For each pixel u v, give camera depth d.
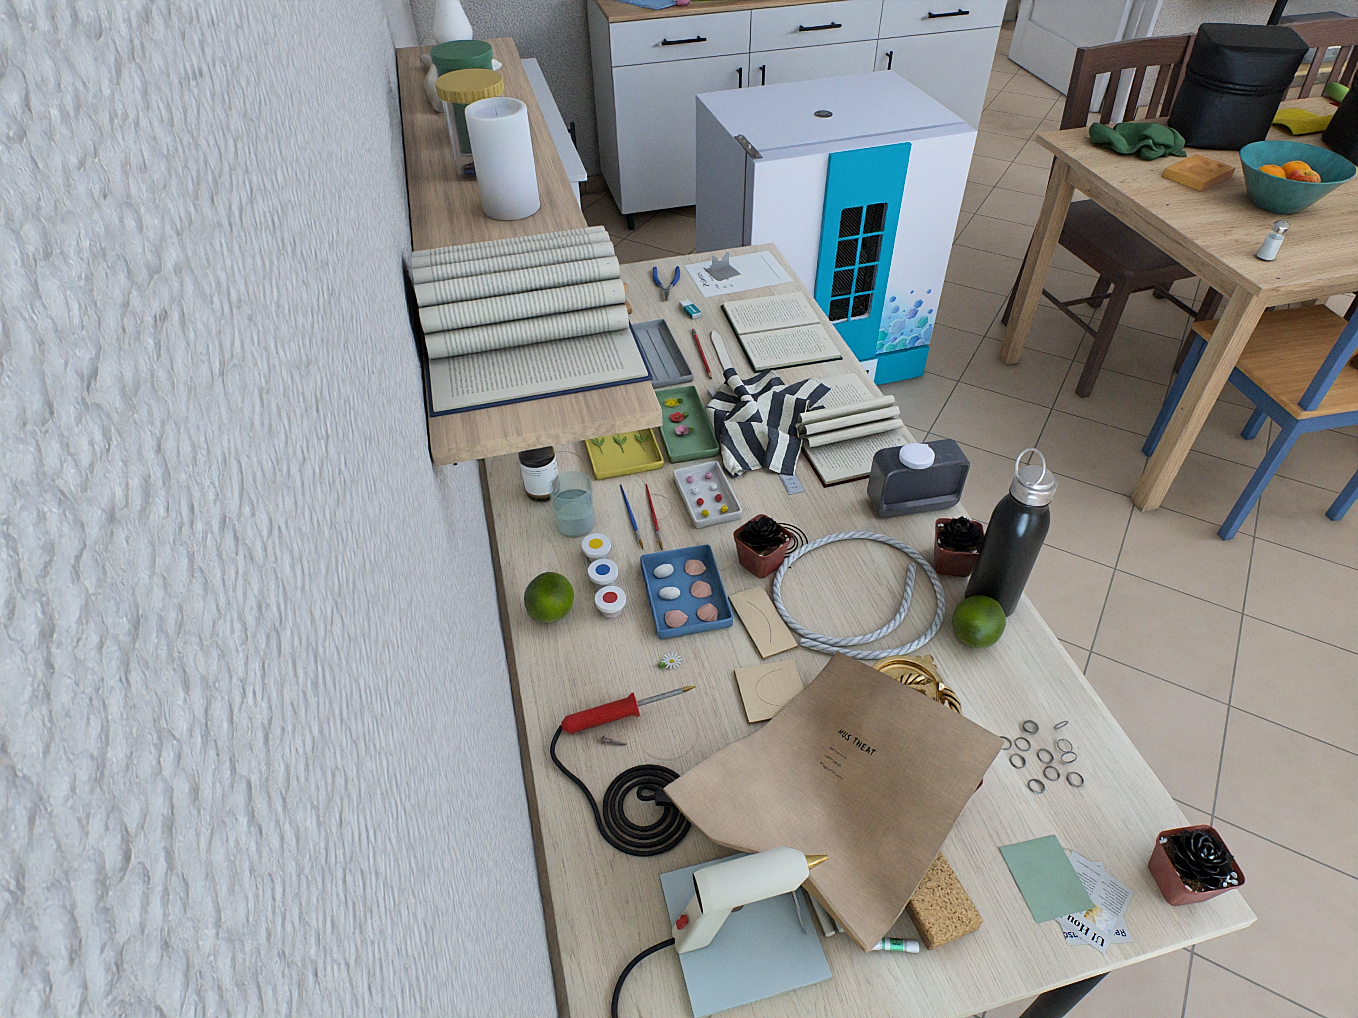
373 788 0.302
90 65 0.182
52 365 0.143
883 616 1.231
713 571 1.293
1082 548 2.325
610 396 0.758
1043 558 2.302
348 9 0.777
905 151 2.272
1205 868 0.896
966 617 1.153
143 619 0.157
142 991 0.133
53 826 0.119
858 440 1.493
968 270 3.386
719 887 0.820
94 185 0.173
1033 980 0.890
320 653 0.269
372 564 0.380
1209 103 2.285
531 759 1.080
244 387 0.245
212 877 0.164
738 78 3.298
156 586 0.165
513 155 0.951
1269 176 2.002
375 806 0.300
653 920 0.939
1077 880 0.960
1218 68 2.226
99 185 0.175
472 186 1.069
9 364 0.130
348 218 0.517
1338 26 2.634
